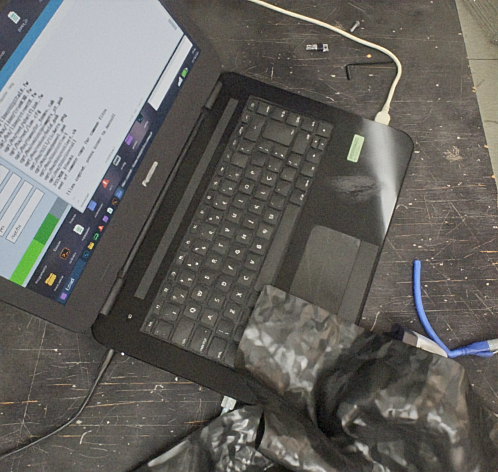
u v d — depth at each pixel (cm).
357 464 39.3
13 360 48.0
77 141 43.5
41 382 47.4
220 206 52.3
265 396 39.2
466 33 160.5
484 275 53.2
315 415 44.8
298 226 51.8
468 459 41.1
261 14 64.1
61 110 42.0
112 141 46.3
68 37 41.9
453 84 61.7
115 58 45.7
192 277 49.5
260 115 56.7
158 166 51.0
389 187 53.9
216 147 54.6
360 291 49.7
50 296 42.9
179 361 46.6
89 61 43.6
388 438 44.1
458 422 41.3
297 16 63.9
